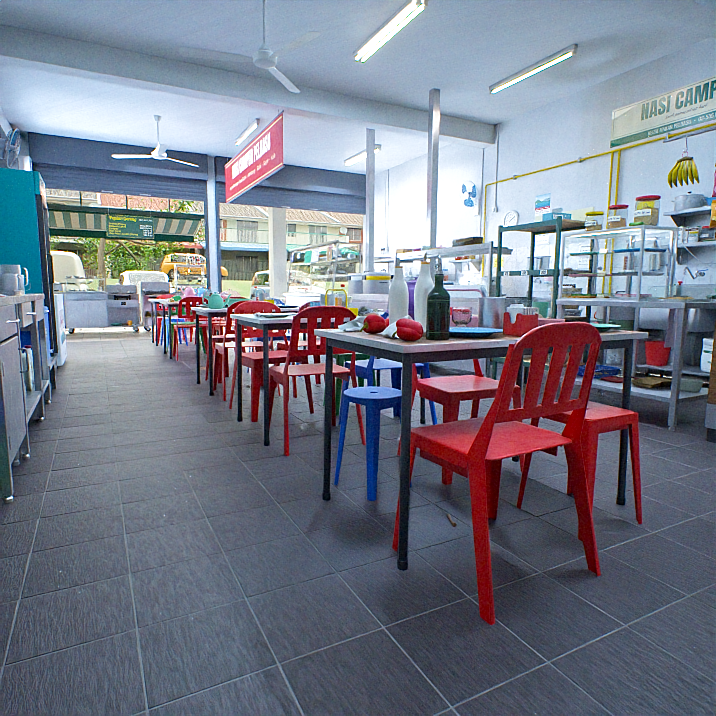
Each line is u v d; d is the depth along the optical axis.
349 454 2.825
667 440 3.122
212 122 7.496
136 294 10.838
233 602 1.480
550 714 1.093
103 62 5.158
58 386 4.762
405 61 5.474
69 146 8.245
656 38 4.951
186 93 5.676
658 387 3.691
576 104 6.294
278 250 12.608
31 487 2.331
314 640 1.321
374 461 2.198
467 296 5.018
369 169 7.711
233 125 7.627
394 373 3.609
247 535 1.885
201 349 7.796
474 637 1.335
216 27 4.786
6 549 1.774
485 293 2.055
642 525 1.982
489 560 1.398
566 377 1.475
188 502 2.176
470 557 1.737
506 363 1.346
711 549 1.799
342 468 2.601
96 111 7.058
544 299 6.725
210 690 1.154
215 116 7.236
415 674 1.206
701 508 2.141
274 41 5.049
